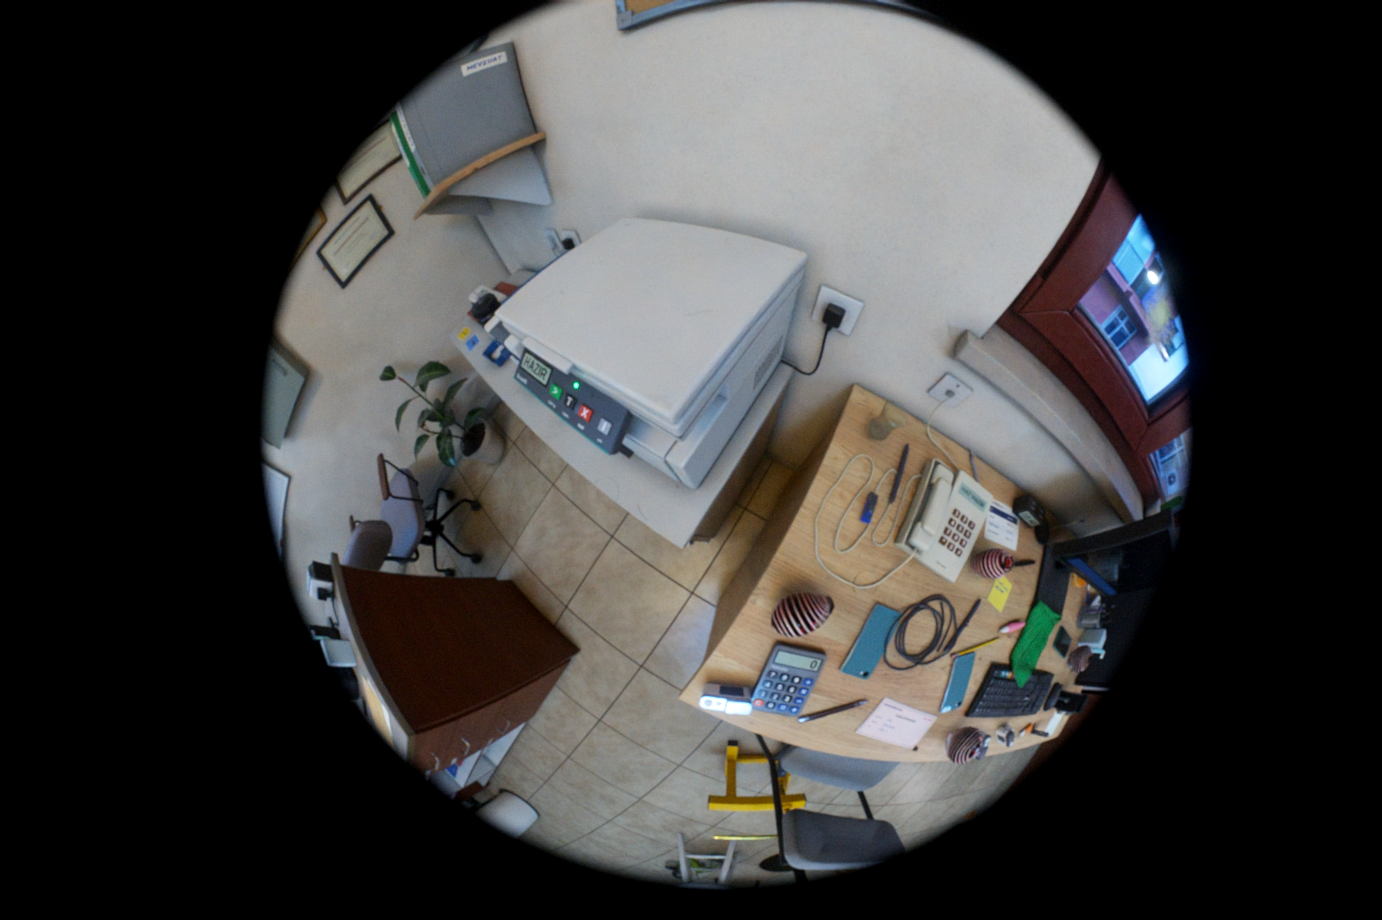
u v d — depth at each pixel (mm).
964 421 449
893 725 242
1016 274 191
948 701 238
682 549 1089
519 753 452
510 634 638
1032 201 103
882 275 340
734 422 486
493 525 1094
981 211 166
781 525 650
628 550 1082
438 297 762
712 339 266
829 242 345
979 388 369
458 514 1101
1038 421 296
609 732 656
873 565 402
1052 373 281
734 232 415
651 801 424
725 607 673
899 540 399
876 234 291
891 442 504
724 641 356
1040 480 377
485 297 585
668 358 256
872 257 325
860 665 314
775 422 955
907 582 381
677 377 246
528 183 407
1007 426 373
